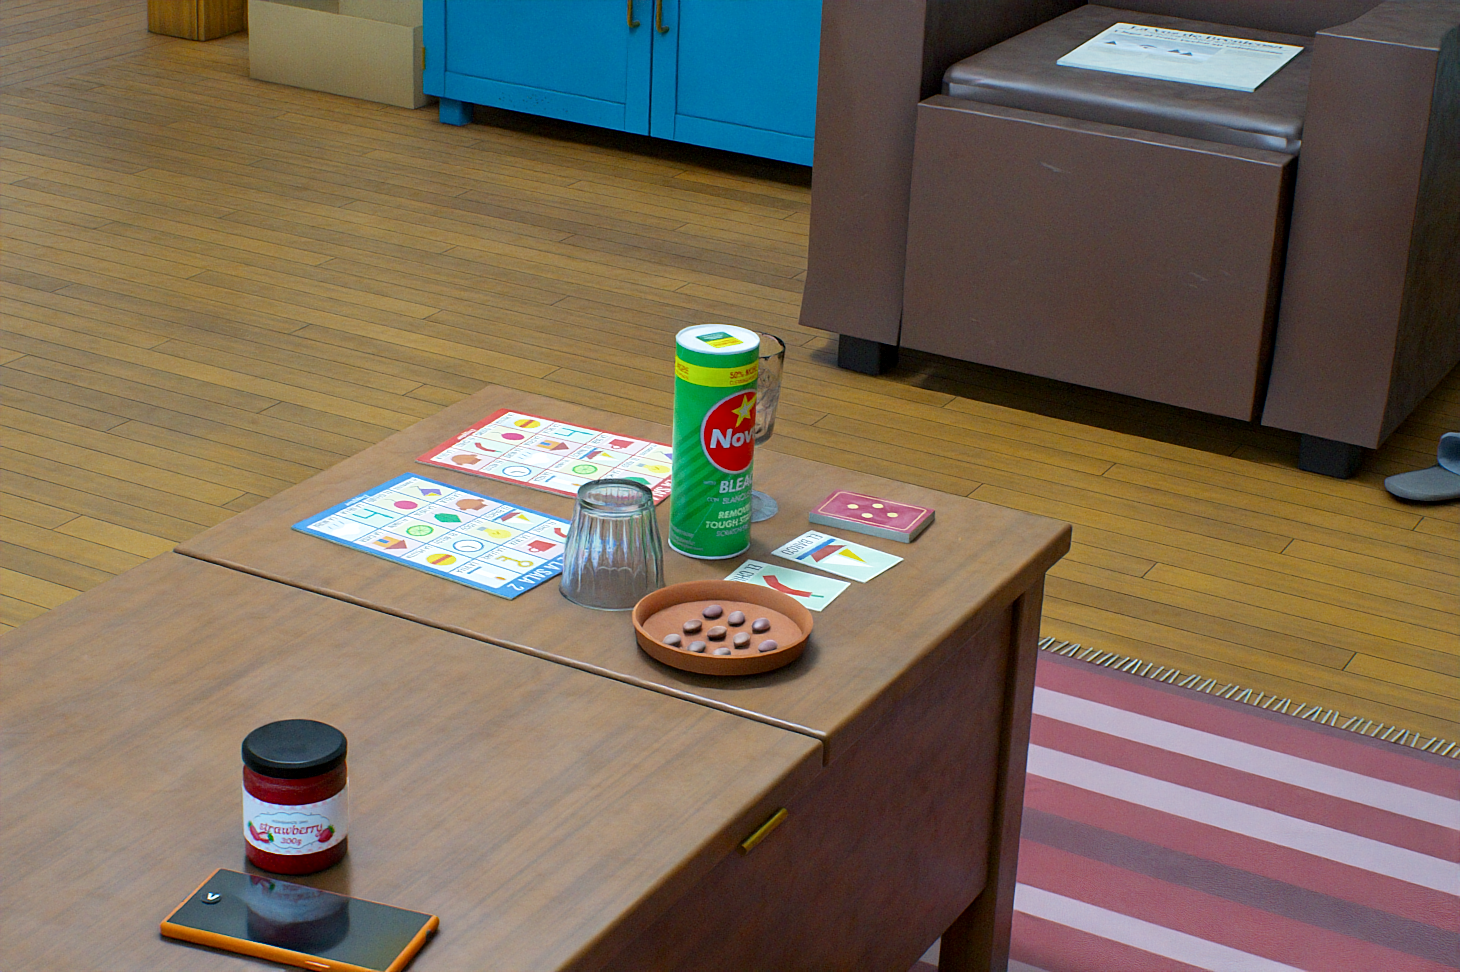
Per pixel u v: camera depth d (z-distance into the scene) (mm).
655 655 1957
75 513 3297
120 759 1796
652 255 4380
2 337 3875
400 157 4860
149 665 1927
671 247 4425
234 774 1783
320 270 4229
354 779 1784
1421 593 3251
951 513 2256
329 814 1659
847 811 1997
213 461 3473
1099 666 3009
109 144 4851
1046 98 3635
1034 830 2657
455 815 1745
